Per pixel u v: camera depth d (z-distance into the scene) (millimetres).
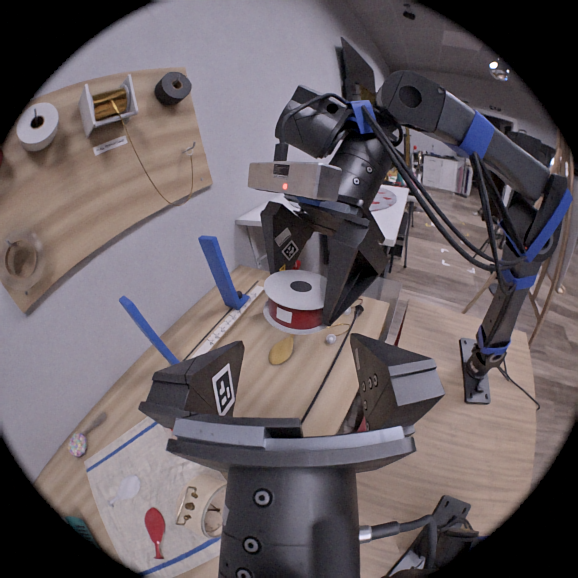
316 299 215
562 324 897
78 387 379
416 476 256
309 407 392
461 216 2755
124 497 230
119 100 243
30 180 188
